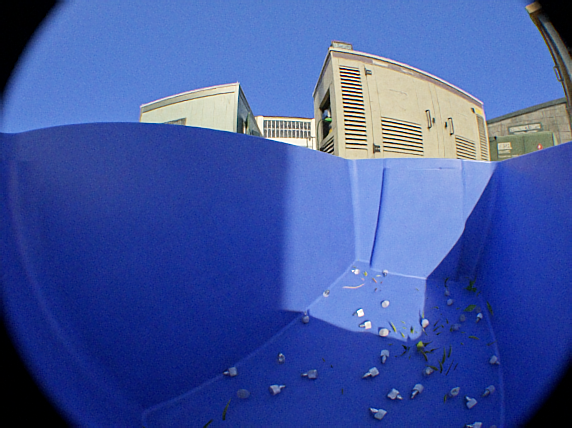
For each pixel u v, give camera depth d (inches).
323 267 12.51
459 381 2.99
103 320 2.51
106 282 2.96
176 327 4.52
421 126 44.32
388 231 14.60
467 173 10.71
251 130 211.83
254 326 7.31
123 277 3.46
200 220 5.87
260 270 7.96
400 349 6.29
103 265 2.99
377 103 42.57
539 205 3.20
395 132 44.23
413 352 5.82
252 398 4.33
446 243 11.36
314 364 6.30
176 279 4.92
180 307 4.83
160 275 4.49
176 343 4.34
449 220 11.22
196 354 4.81
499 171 8.19
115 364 2.19
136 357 2.95
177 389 3.59
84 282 2.33
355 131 43.61
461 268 11.29
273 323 8.30
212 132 6.27
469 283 9.81
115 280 3.23
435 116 44.14
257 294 7.69
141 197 4.20
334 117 44.73
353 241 17.46
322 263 12.41
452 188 10.98
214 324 5.75
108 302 2.85
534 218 3.57
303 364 6.33
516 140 47.78
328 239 13.22
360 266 16.50
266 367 6.11
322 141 61.60
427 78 41.97
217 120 138.03
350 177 17.37
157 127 4.50
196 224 5.74
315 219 11.88
